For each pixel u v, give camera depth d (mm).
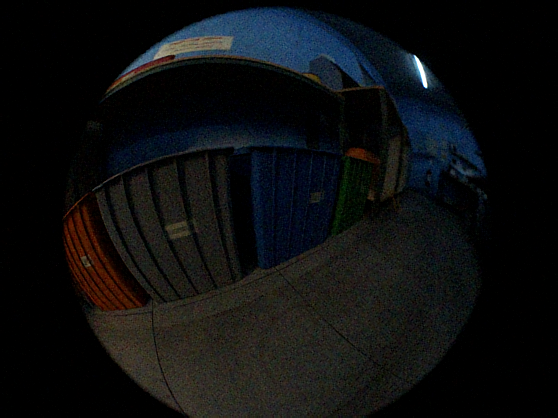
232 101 523
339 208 490
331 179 378
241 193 349
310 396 78
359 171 450
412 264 340
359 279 335
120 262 155
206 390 68
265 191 276
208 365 128
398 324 170
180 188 180
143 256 172
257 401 69
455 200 1085
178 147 493
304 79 369
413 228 596
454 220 755
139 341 93
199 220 221
